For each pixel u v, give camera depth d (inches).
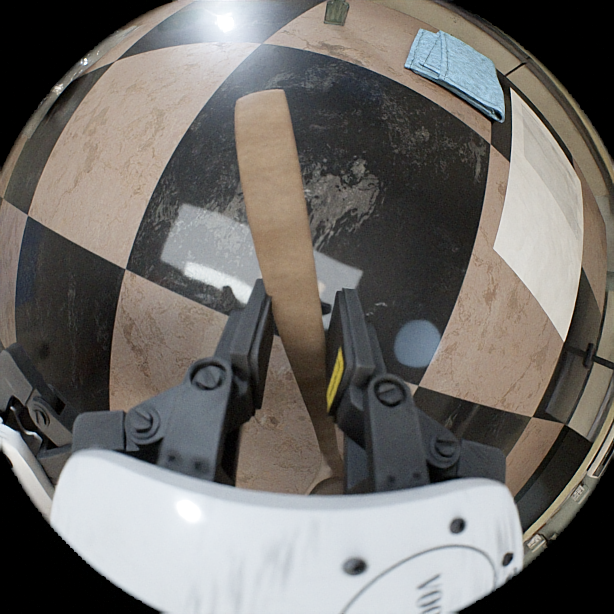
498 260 8.45
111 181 6.80
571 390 11.02
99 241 7.17
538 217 8.30
